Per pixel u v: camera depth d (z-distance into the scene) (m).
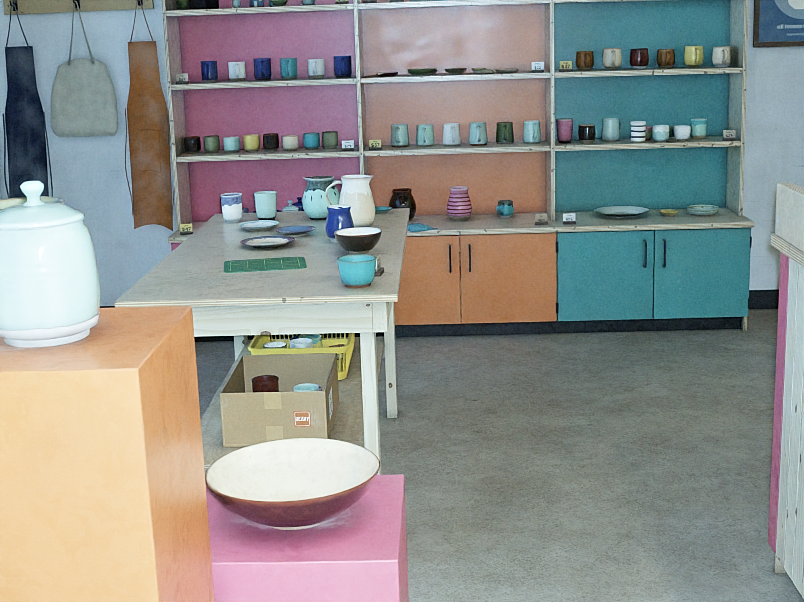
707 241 5.475
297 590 1.839
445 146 5.692
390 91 5.790
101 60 5.803
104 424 1.404
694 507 3.605
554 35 5.707
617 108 5.777
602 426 4.351
